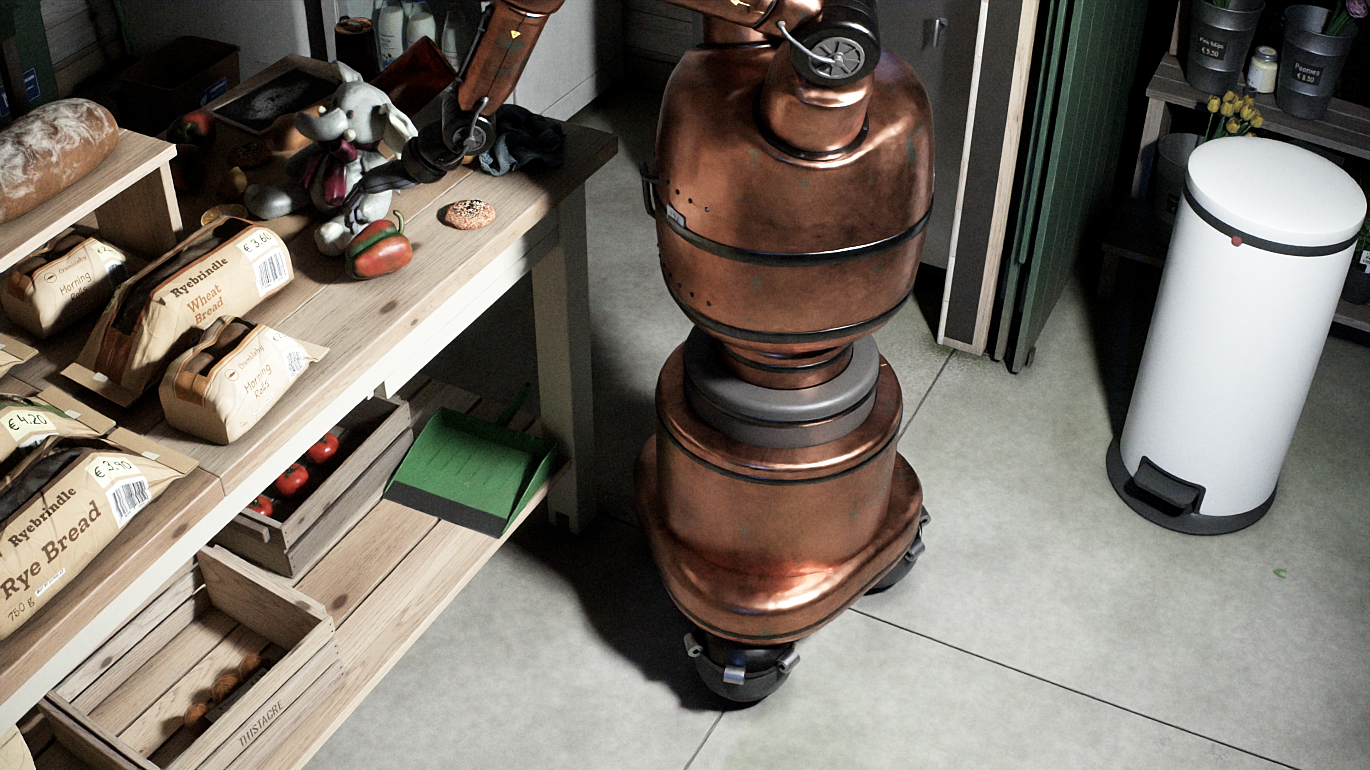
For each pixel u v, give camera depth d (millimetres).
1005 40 2661
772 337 1953
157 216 1894
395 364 1942
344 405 1859
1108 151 3348
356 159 1968
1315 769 2191
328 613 2242
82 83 4219
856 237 1861
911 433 2903
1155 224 3194
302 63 2453
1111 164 3466
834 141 1753
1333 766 2194
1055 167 2718
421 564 2334
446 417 2596
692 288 1964
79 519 1423
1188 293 2464
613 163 3786
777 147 1768
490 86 1676
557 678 2389
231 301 1782
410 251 1885
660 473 2282
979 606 2517
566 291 2321
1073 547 2634
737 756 2257
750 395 2091
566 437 2522
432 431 2576
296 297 1872
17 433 1512
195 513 1561
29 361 1759
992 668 2399
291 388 1716
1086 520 2692
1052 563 2601
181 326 1708
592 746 2273
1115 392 3010
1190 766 2213
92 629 1520
